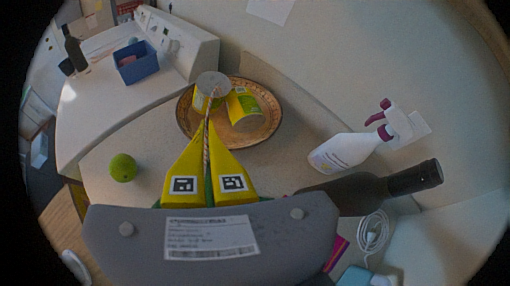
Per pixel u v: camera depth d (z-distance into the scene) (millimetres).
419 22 106
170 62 396
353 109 315
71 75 189
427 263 111
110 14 522
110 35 394
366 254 254
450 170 181
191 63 332
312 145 404
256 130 356
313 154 346
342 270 217
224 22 376
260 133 347
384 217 338
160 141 276
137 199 192
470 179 132
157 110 310
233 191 60
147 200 201
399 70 191
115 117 246
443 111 159
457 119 139
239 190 61
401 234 282
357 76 260
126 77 274
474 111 100
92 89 237
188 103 323
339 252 248
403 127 171
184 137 302
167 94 340
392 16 133
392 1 111
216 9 350
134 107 282
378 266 232
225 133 333
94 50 301
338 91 314
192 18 454
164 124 299
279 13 261
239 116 283
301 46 296
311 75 334
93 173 161
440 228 168
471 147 123
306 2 208
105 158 195
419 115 202
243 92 315
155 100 317
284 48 328
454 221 139
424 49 131
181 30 311
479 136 101
